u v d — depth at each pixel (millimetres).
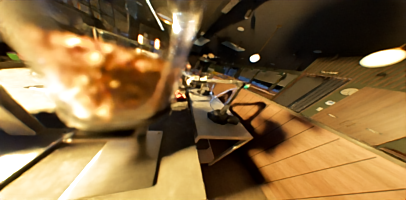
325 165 683
